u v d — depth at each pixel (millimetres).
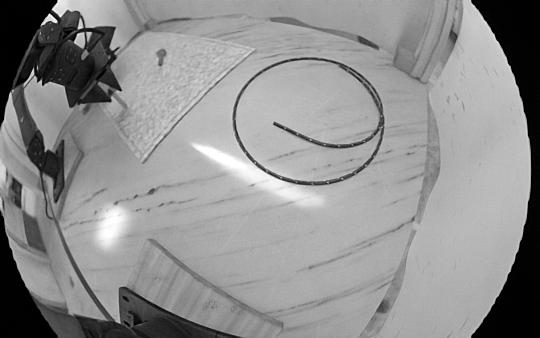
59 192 253
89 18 257
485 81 76
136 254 215
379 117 247
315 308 172
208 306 169
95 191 263
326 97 269
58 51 78
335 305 169
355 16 287
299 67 299
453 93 170
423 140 225
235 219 221
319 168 231
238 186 235
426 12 154
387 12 221
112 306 182
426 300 101
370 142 235
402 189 206
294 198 221
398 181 211
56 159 267
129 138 287
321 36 333
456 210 119
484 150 93
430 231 152
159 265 190
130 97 333
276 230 211
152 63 370
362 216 203
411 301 125
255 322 158
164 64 356
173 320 151
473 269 55
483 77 79
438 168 933
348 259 188
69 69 120
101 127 324
